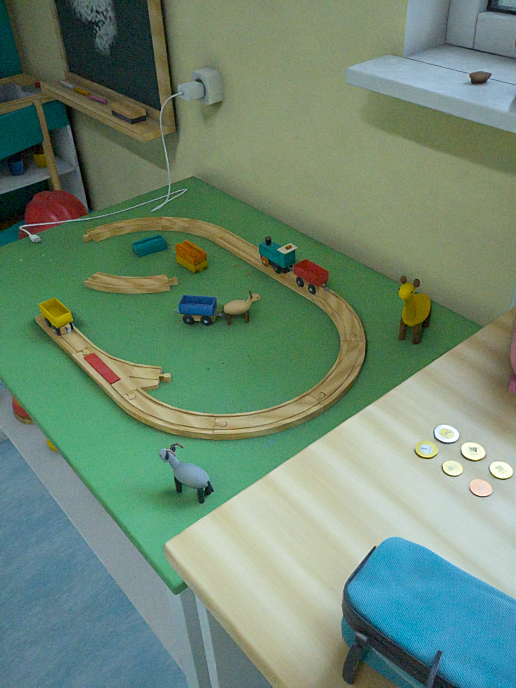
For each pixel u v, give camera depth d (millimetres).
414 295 1103
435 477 672
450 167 1066
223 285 1266
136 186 1974
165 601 1133
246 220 1466
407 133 1104
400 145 1126
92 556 1342
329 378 1031
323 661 531
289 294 1233
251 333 1144
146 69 1601
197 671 929
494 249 1067
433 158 1084
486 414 739
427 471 679
